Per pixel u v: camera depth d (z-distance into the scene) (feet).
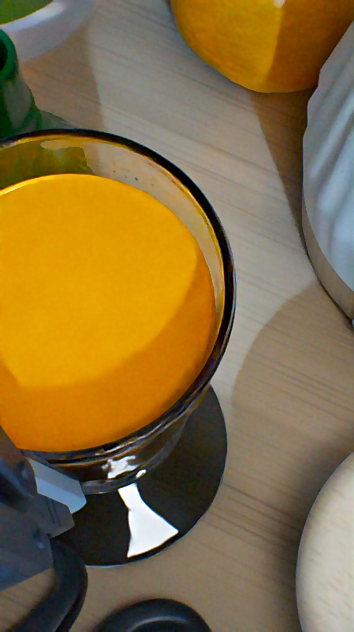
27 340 1.431
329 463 1.812
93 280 1.447
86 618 1.768
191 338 1.427
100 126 1.949
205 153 1.933
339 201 1.659
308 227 1.819
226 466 1.815
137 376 1.418
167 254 1.452
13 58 1.575
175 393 1.412
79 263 1.452
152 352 1.424
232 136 1.939
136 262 1.451
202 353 1.422
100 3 2.000
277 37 1.795
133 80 1.966
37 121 1.714
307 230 1.834
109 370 1.420
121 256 1.453
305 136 1.714
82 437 1.402
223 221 1.906
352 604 1.569
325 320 1.864
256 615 1.763
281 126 1.941
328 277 1.819
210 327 1.429
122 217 1.464
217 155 1.932
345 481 1.610
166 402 1.410
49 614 1.704
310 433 1.823
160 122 1.948
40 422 1.408
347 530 1.591
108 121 1.950
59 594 1.711
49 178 1.478
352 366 1.846
